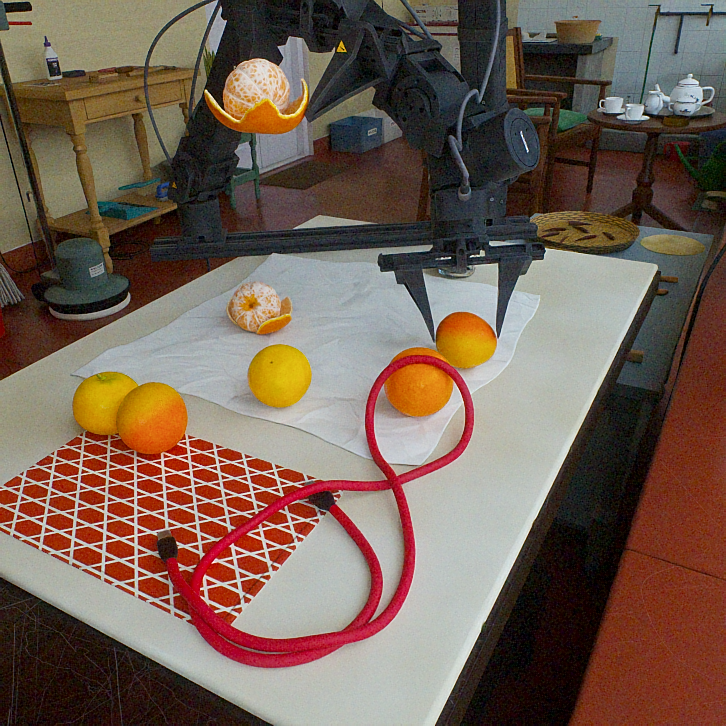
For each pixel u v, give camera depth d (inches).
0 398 27.90
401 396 24.68
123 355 30.66
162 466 23.60
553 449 23.93
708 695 16.58
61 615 18.81
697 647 17.75
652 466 24.27
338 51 22.33
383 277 37.82
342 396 27.27
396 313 33.74
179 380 28.71
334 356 30.07
